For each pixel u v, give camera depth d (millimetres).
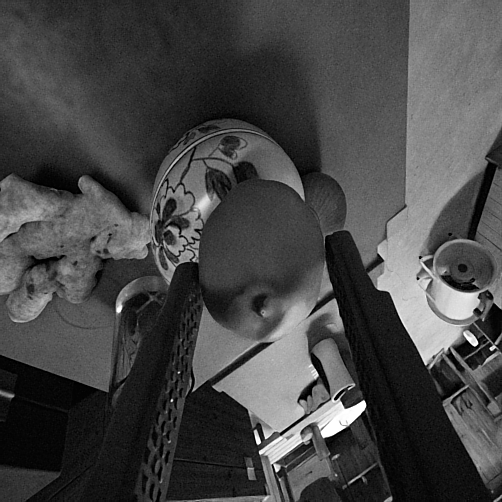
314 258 99
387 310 79
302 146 280
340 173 322
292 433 1239
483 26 1046
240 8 193
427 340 3285
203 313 364
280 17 206
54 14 158
